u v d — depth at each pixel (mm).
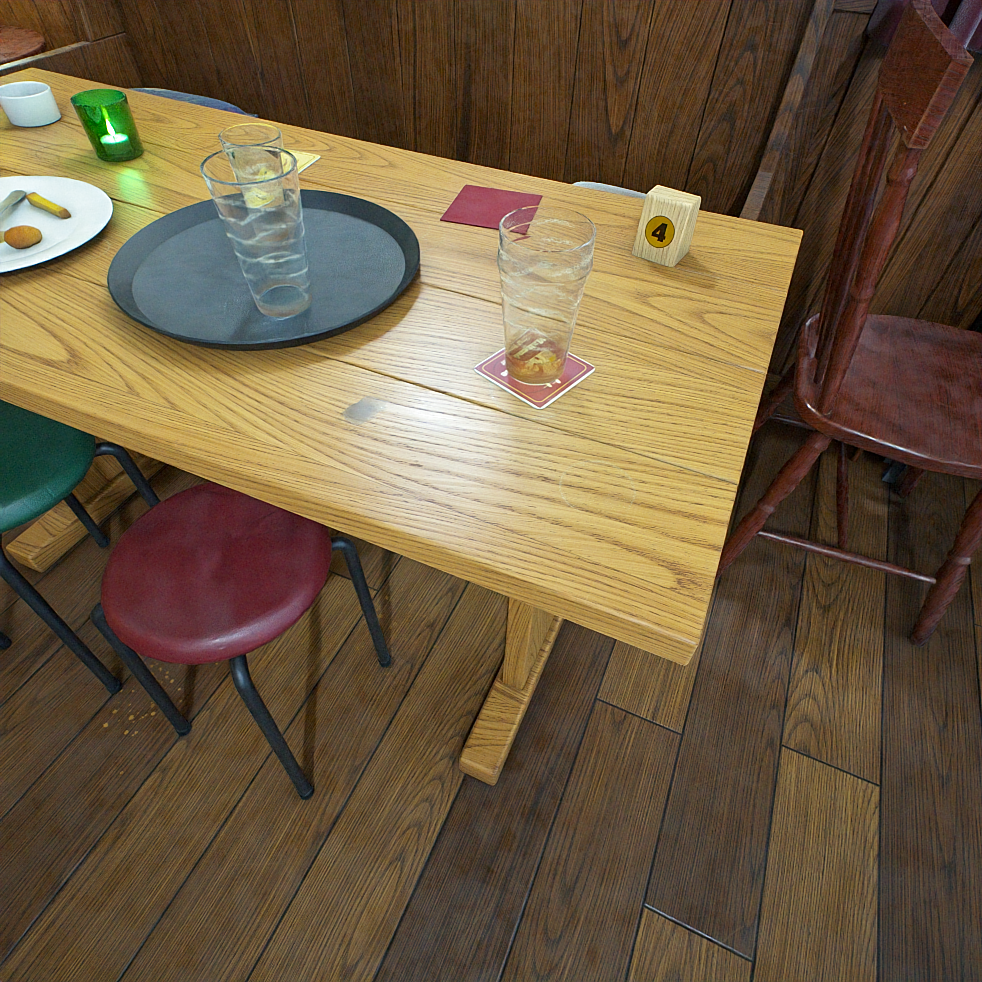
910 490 1522
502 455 579
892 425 1042
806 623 1313
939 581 1181
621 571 497
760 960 941
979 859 1037
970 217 1254
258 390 633
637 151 1371
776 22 1138
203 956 931
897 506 1531
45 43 1759
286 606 799
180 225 829
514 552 507
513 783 1093
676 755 1130
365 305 728
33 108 1038
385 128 1573
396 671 1224
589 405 628
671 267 808
